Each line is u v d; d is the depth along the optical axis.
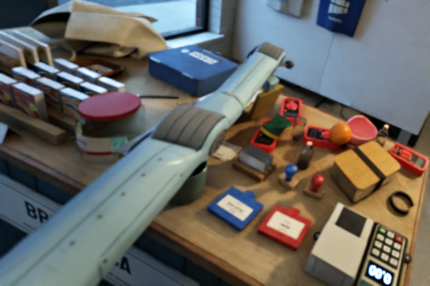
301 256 0.658
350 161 0.862
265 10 2.165
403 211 0.822
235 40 2.358
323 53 2.134
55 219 0.356
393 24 1.884
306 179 0.845
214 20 2.160
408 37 1.882
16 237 0.962
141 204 0.398
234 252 0.633
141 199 0.400
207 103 0.600
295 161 0.895
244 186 0.775
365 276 0.633
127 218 0.380
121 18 1.103
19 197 0.830
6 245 1.020
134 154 0.445
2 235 0.999
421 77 1.950
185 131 0.504
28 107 0.772
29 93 0.747
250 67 0.746
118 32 1.083
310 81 2.262
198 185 0.690
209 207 0.688
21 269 0.307
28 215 0.854
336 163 0.841
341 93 2.208
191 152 0.489
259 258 0.634
